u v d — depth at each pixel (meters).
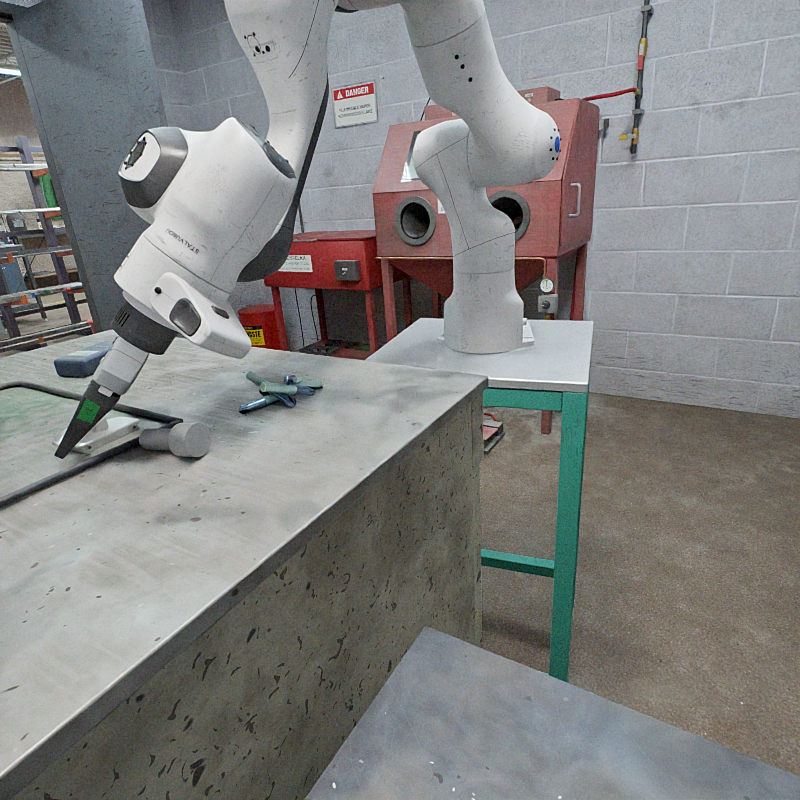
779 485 1.962
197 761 0.308
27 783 0.220
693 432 2.405
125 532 0.364
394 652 0.512
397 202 2.452
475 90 0.755
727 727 1.128
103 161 2.813
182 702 0.292
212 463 0.453
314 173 3.376
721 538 1.704
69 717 0.233
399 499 0.477
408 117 2.926
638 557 1.646
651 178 2.433
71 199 3.061
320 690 0.409
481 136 0.795
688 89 2.249
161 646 0.269
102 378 0.419
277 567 0.338
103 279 3.186
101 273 3.174
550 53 2.465
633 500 1.936
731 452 2.213
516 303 0.935
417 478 0.503
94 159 2.842
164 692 0.281
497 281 0.907
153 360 0.773
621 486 2.028
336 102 3.118
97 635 0.277
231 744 0.331
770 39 2.065
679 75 2.248
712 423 2.477
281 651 0.361
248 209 0.441
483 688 0.361
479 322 0.929
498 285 0.910
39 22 2.676
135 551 0.343
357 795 0.302
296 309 3.876
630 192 2.497
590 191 2.447
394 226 2.505
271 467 0.439
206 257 0.444
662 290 2.573
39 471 0.461
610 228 2.596
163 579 0.315
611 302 2.715
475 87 0.752
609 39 2.330
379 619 0.476
